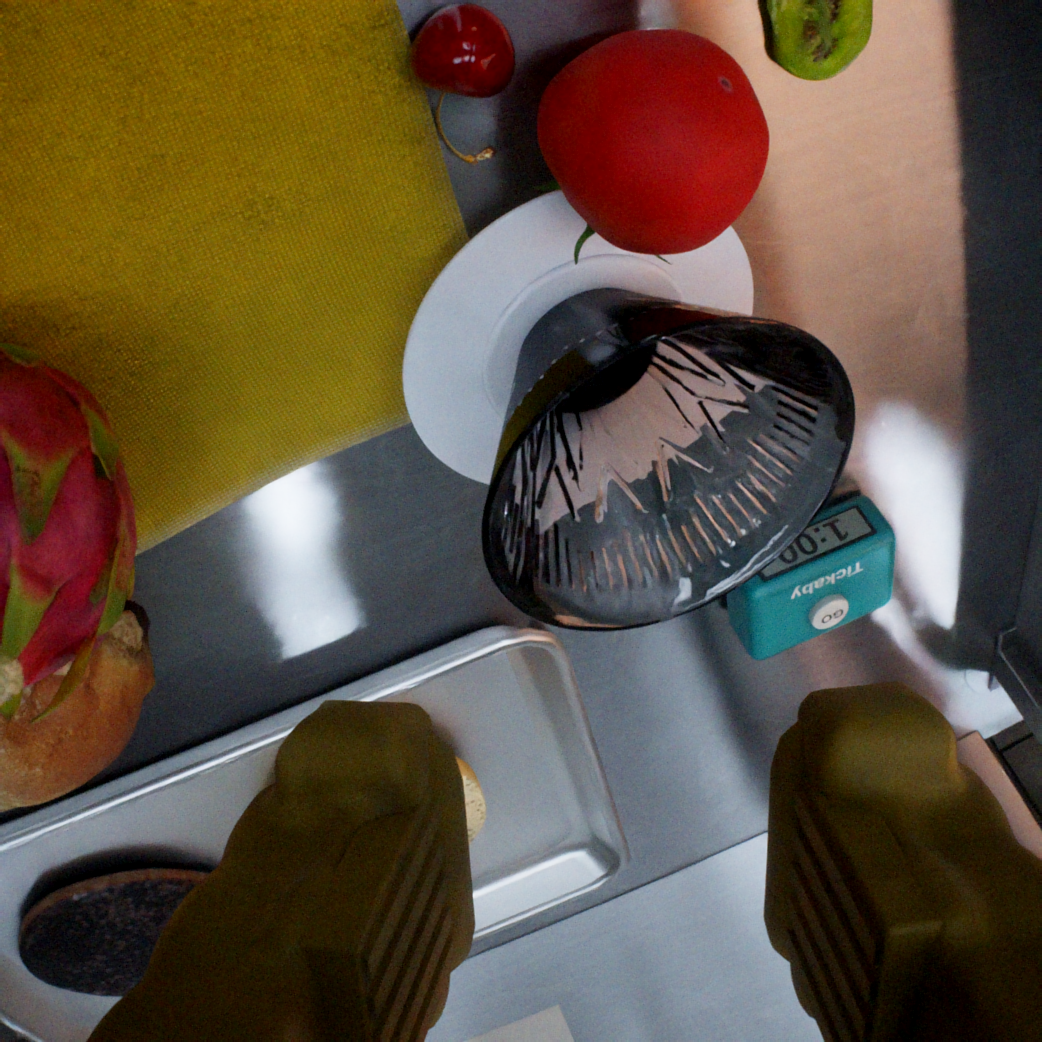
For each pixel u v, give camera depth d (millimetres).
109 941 566
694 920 718
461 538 476
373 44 326
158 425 391
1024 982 98
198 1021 101
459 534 474
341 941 110
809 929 132
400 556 472
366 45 326
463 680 535
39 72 298
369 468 436
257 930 113
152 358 373
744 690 621
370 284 382
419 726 138
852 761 127
